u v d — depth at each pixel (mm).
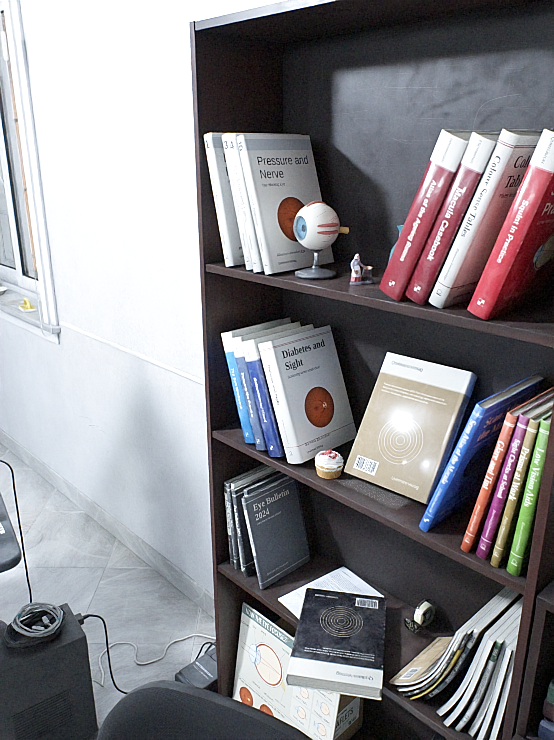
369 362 1590
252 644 1932
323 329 1587
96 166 2403
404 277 1147
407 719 1792
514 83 1175
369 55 1386
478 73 1220
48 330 2978
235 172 1404
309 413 1525
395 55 1340
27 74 2624
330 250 1526
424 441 1357
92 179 2447
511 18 1152
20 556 1602
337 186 1535
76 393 3020
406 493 1345
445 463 1335
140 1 1979
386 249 1472
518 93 1173
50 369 3185
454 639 1266
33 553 2923
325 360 1580
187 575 2614
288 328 1643
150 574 2778
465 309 1116
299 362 1522
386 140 1404
